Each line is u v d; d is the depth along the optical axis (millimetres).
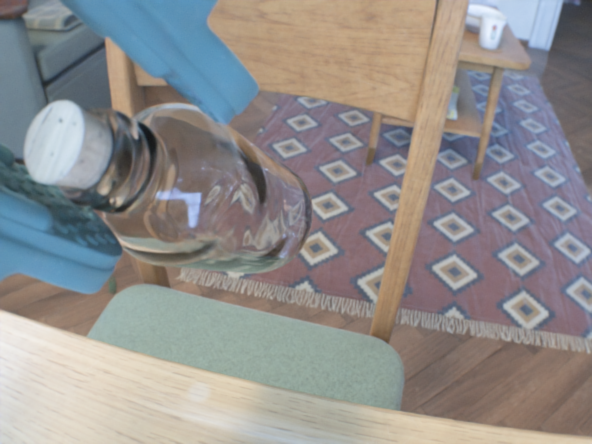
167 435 189
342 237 1381
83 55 1588
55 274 81
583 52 2833
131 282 1236
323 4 416
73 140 74
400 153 1734
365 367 541
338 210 1474
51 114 77
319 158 1692
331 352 556
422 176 459
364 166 1662
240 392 207
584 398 982
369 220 1442
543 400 985
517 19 2751
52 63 1427
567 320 1153
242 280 1255
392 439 190
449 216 1466
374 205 1497
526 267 1301
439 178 1621
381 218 1450
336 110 1975
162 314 591
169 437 188
